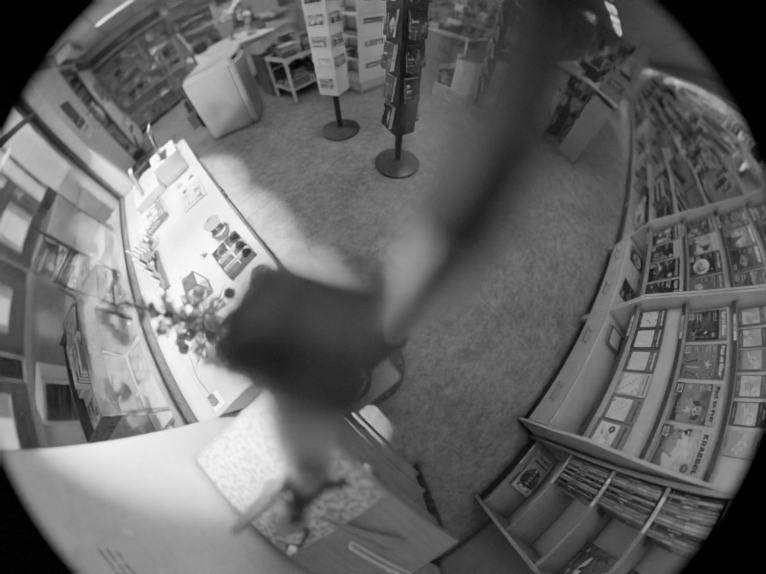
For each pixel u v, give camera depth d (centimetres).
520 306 151.9
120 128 160.8
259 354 9.7
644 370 67.1
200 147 214.1
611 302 118.1
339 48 116.1
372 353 10.0
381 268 161.0
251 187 186.0
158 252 119.6
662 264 85.6
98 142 92.5
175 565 18.4
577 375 108.2
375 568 49.0
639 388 64.3
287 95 235.4
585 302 151.3
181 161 133.1
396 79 104.4
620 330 111.4
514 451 124.2
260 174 190.2
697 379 33.7
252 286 10.5
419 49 84.1
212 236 116.6
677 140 81.8
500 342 145.5
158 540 21.5
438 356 144.4
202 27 175.5
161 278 108.6
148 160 155.4
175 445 57.6
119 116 167.3
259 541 49.5
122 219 127.1
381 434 131.7
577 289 154.5
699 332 41.6
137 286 111.3
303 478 22.4
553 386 123.1
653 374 60.6
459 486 119.5
